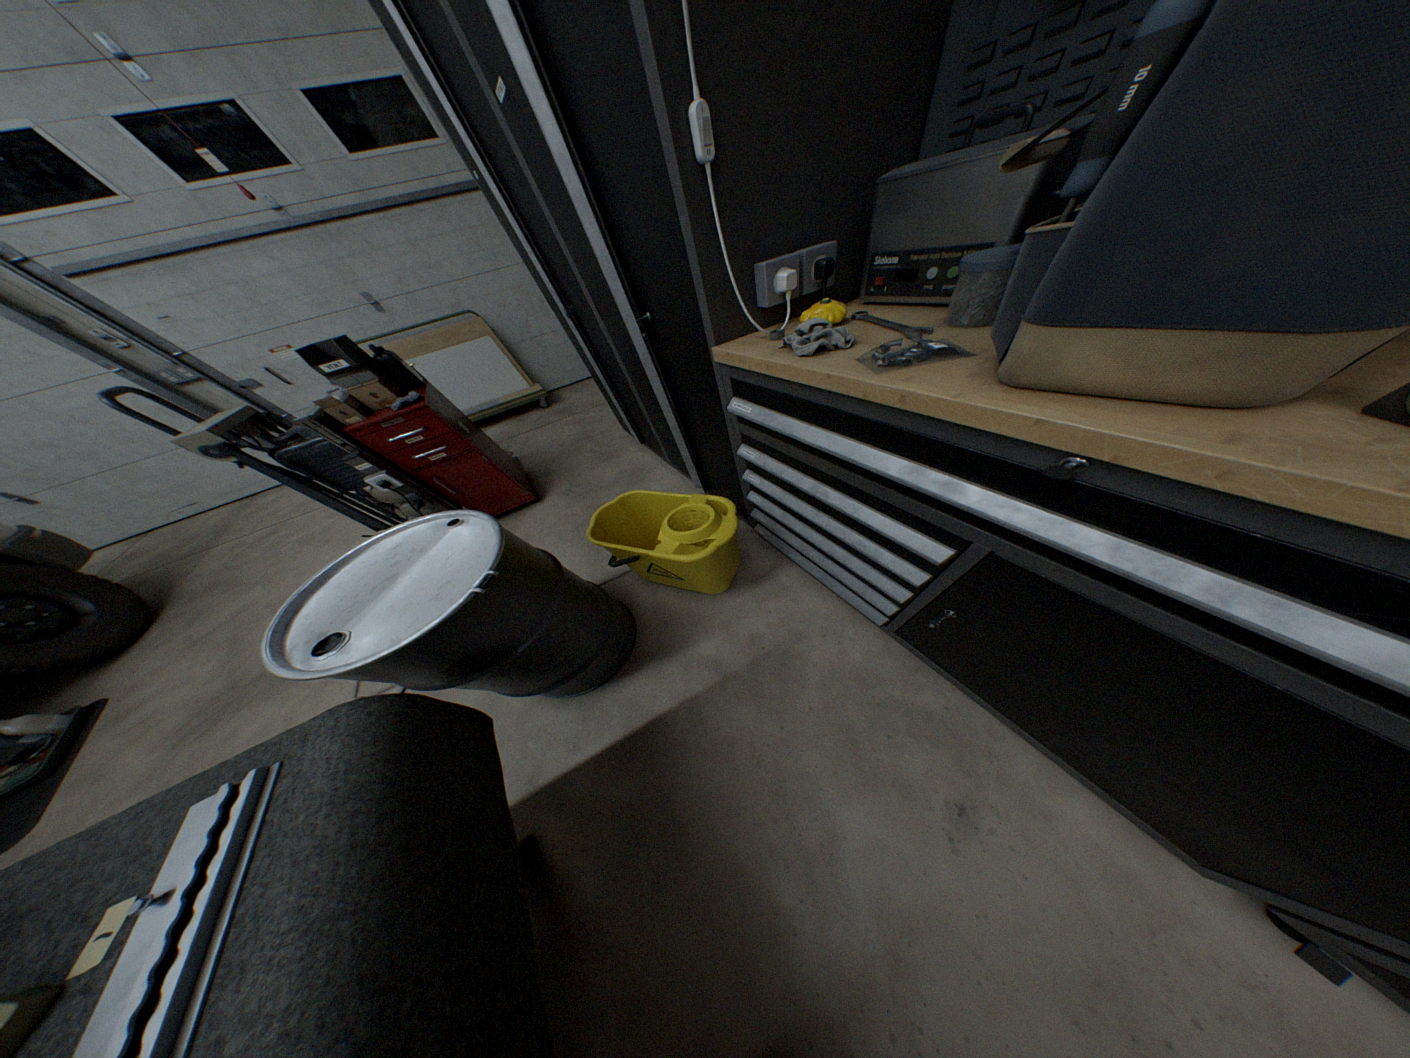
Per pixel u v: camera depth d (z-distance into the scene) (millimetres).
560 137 599
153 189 1837
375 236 2302
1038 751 754
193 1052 215
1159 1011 512
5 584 1524
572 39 468
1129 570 326
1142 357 272
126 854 312
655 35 379
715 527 933
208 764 1139
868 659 968
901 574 660
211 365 2378
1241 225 205
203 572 2153
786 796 782
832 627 1060
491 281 2741
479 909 327
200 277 2102
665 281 685
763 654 1040
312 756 346
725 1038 568
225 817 317
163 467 2637
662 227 580
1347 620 248
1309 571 250
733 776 830
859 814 736
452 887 319
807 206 582
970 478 425
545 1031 311
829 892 663
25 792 1198
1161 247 228
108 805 1102
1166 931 560
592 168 629
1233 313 229
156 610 1928
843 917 637
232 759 363
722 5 385
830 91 485
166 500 2786
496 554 628
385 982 248
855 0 431
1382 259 184
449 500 1719
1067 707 566
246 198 1982
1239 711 353
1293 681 300
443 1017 254
